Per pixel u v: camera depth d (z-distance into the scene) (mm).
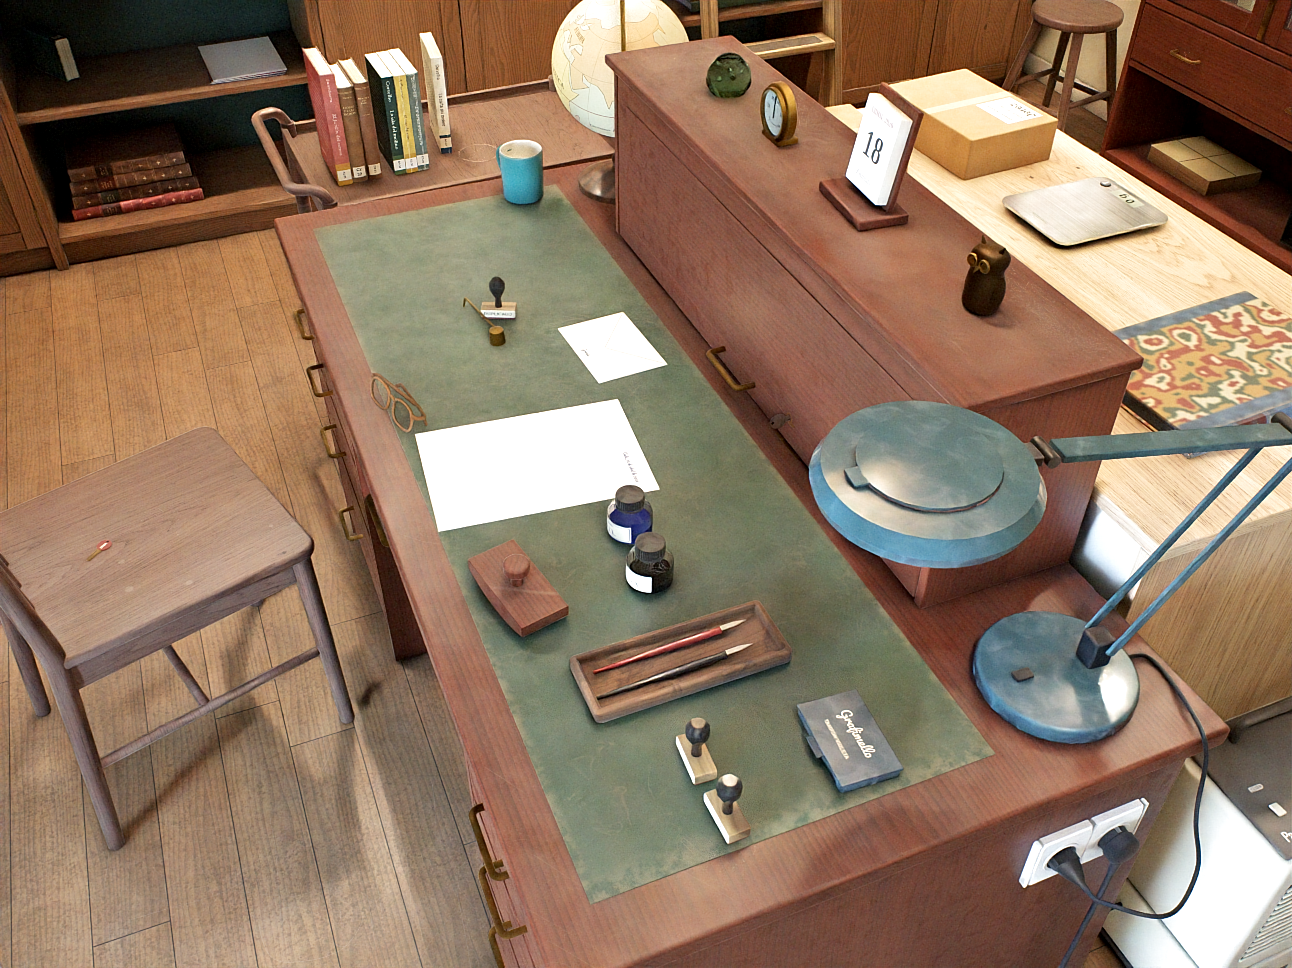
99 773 1913
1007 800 1217
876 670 1346
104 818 1971
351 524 2613
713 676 1316
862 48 4071
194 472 2082
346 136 2306
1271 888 1514
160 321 3276
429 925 1925
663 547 1409
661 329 1876
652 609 1417
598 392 1748
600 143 2505
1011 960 1526
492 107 2644
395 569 2196
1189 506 1410
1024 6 4215
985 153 2031
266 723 2232
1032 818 1227
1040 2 3925
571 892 1137
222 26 3642
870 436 1063
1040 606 1423
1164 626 1496
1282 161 3623
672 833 1186
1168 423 1494
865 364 1390
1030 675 1306
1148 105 3781
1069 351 1275
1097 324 1315
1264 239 3392
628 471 1610
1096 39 4244
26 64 3499
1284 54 3131
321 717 2243
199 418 2944
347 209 2177
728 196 1634
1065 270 1823
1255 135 3690
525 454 1638
